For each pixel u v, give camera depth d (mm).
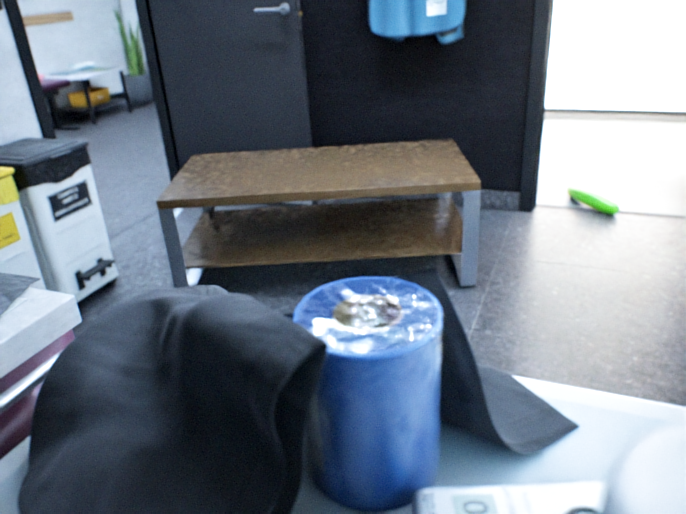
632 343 1912
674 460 135
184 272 2270
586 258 2468
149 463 317
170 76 3142
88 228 2337
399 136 3056
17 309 529
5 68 2315
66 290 2277
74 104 5638
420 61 2848
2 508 350
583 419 388
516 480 345
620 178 3324
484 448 370
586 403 404
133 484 312
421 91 2909
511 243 2644
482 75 2766
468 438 378
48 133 2521
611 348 1894
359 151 2559
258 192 2150
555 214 2913
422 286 346
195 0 2902
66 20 5706
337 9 2891
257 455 303
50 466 330
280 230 2527
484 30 2678
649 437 140
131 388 363
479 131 2886
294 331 284
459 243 2301
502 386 418
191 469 311
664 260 2411
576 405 400
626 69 4253
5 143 2353
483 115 2845
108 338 392
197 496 305
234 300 323
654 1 4012
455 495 310
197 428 318
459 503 306
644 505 123
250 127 3109
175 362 343
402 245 2316
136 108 6110
